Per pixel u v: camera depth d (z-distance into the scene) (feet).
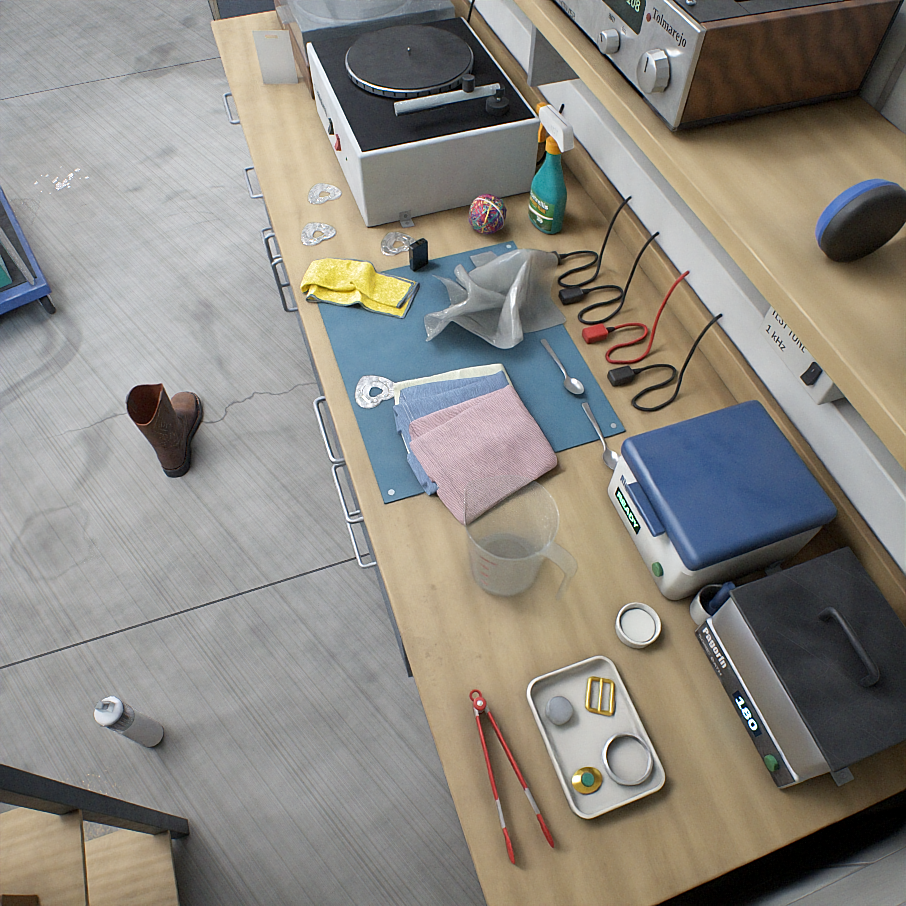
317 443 7.119
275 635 6.024
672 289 3.671
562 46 2.755
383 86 4.315
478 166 4.378
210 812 5.259
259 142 5.004
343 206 4.604
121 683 5.787
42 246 8.766
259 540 6.520
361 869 5.059
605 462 3.483
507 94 4.392
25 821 3.590
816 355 1.900
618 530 3.304
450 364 3.847
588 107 4.123
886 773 2.714
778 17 2.093
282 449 7.078
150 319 8.063
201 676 5.826
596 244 4.407
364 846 5.143
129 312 8.125
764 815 2.635
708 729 2.811
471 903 4.944
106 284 8.382
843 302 1.923
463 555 3.232
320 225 4.484
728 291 3.351
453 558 3.224
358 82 4.393
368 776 5.410
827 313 1.899
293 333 7.943
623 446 3.070
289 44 5.182
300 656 5.925
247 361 7.714
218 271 8.502
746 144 2.330
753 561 2.997
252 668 5.866
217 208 9.163
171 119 10.314
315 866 5.068
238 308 8.159
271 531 6.572
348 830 5.201
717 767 2.731
